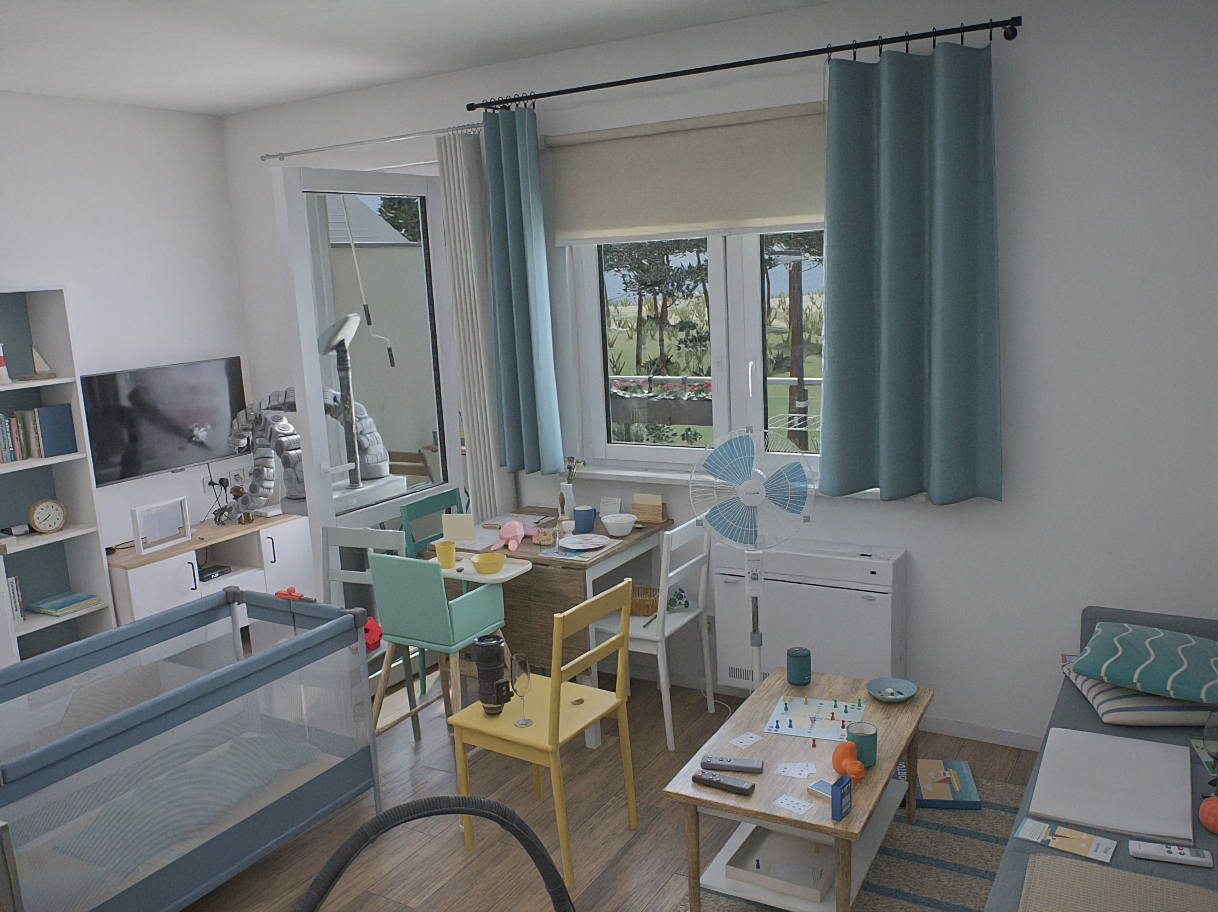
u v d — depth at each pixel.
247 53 3.826
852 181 3.400
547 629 3.749
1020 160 3.298
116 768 2.509
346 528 3.933
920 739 3.762
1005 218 3.355
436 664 4.745
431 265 4.559
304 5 3.213
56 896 2.386
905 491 3.506
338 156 4.806
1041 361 3.381
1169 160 3.082
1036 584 3.525
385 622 3.472
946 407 3.312
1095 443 3.342
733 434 4.072
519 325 4.145
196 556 5.176
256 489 4.696
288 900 2.966
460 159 4.209
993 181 3.211
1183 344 3.156
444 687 3.866
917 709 3.017
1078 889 2.141
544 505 4.565
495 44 3.910
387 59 4.071
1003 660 3.634
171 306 4.981
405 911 2.889
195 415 5.001
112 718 2.483
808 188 3.632
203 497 5.204
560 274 4.291
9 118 4.251
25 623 4.218
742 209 3.775
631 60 3.939
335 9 3.282
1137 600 3.365
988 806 3.272
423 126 4.515
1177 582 3.292
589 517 4.053
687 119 3.783
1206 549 3.230
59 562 4.544
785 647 3.839
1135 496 3.309
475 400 4.465
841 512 3.846
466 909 2.885
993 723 3.695
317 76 4.326
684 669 4.344
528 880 3.010
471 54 4.064
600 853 3.133
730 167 3.769
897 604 3.660
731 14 3.625
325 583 3.977
